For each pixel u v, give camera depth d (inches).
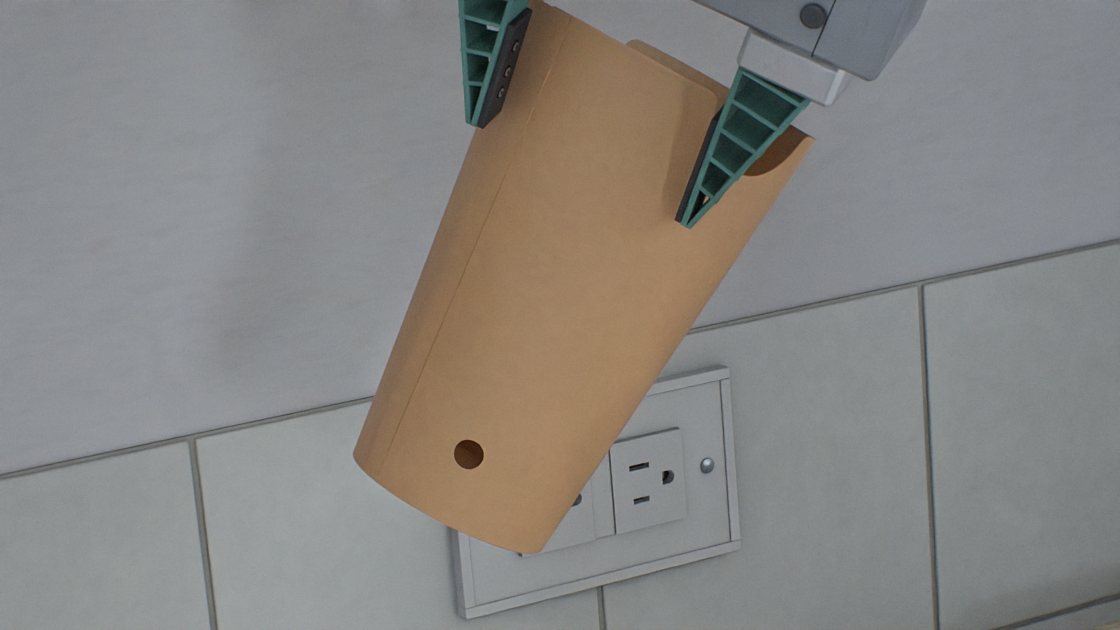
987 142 40.18
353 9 34.89
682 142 26.92
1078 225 41.30
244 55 34.28
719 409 38.35
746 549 39.25
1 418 33.58
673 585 38.74
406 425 28.05
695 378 38.01
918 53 39.29
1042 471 41.66
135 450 34.45
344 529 36.04
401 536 36.47
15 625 34.03
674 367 38.09
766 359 38.82
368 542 36.25
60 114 33.26
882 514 40.33
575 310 27.36
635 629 38.56
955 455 40.78
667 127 26.87
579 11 36.48
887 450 40.16
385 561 36.42
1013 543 41.63
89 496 34.20
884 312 39.69
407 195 35.73
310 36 34.67
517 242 27.38
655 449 37.83
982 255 40.51
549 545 37.27
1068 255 41.15
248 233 34.74
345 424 35.77
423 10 35.37
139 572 34.71
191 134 34.12
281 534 35.60
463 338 27.69
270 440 35.28
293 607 35.88
